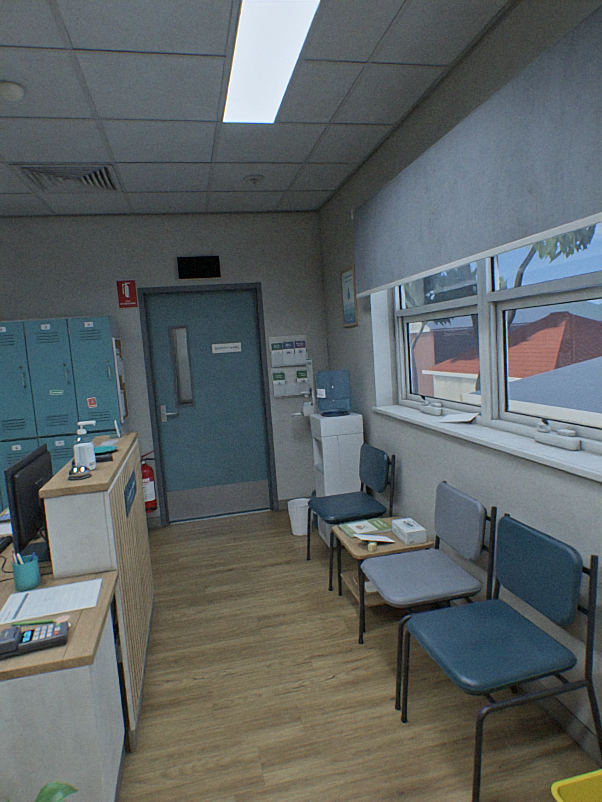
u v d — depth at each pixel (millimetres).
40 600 1724
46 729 1386
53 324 3805
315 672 2413
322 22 1905
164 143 2901
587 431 1993
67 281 4238
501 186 1912
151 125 2661
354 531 2953
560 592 1715
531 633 1827
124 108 2455
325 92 2439
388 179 3087
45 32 1847
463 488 2552
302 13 1832
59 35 1870
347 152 3241
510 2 1861
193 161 3207
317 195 4145
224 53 2060
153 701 2293
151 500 4382
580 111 1521
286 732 2054
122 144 2873
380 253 3104
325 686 2311
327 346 4752
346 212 3887
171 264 4400
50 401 3847
